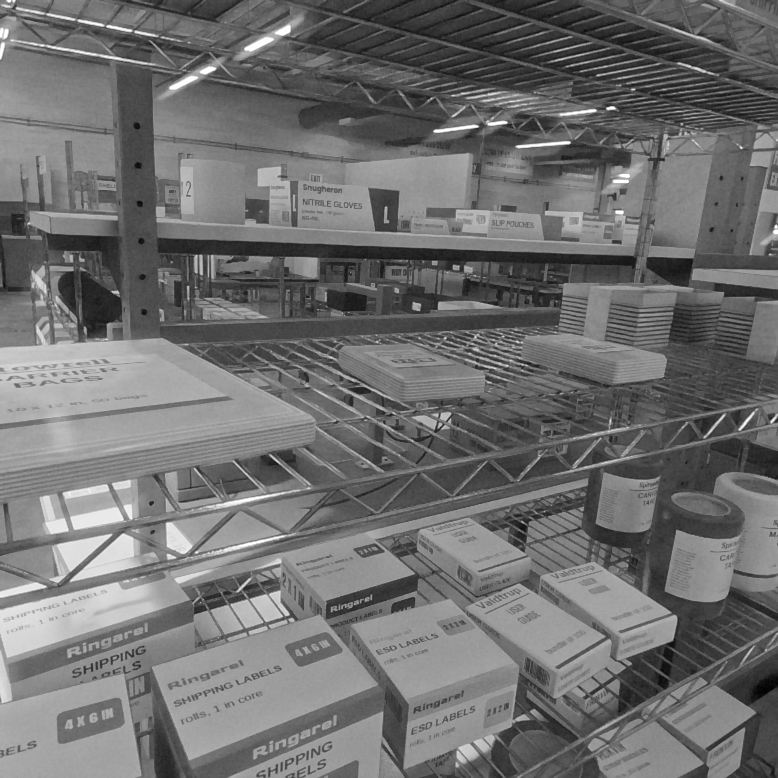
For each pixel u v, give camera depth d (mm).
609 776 937
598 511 1061
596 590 852
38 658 559
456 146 15358
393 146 14439
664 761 970
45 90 10654
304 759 510
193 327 1018
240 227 1020
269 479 1600
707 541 835
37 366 539
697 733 1029
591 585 863
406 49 670
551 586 861
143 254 906
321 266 14456
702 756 1002
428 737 605
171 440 393
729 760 1046
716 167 1290
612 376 700
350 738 532
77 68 10819
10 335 7265
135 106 854
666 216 1827
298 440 447
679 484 1438
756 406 670
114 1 555
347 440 1909
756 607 1239
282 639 597
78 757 457
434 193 11400
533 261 1769
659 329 976
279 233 1058
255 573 922
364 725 537
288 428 440
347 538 876
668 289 1025
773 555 930
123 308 939
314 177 13552
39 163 3398
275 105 12776
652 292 998
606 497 1046
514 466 1783
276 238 1057
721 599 866
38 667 561
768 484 980
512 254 1720
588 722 1114
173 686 530
